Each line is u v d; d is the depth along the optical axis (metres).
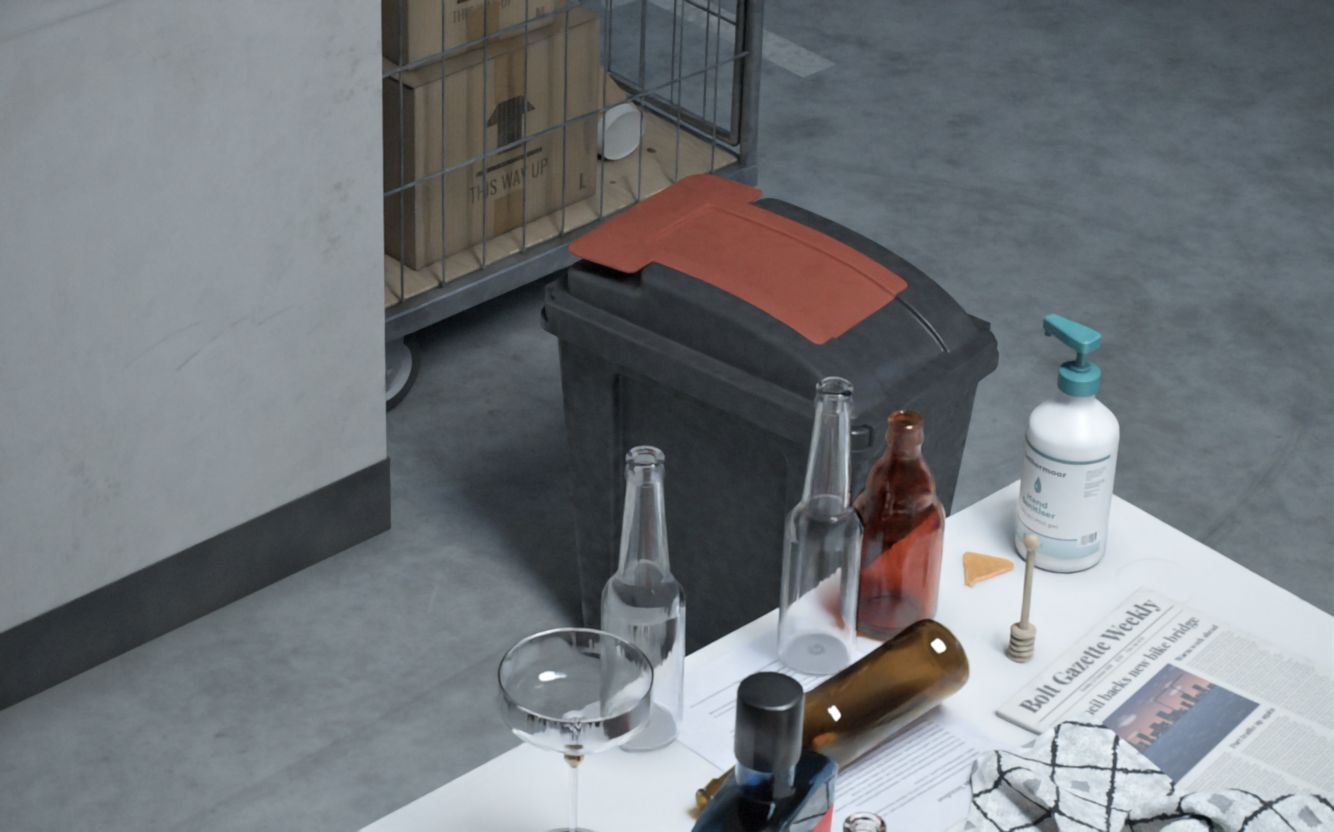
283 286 3.697
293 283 3.706
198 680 3.721
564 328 3.564
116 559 3.691
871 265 3.545
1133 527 2.723
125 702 3.682
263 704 3.689
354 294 3.780
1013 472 4.136
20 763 3.585
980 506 2.741
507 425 4.185
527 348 4.341
